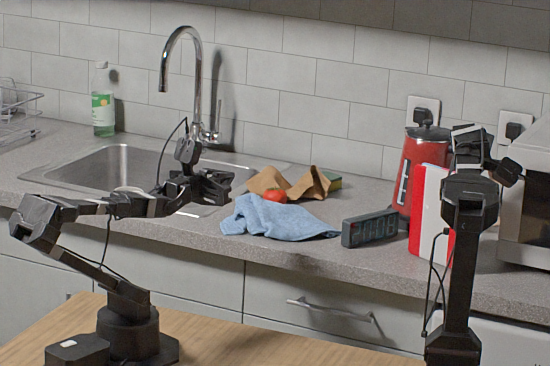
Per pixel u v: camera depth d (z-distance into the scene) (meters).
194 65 3.381
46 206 2.178
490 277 2.615
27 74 3.623
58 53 3.558
